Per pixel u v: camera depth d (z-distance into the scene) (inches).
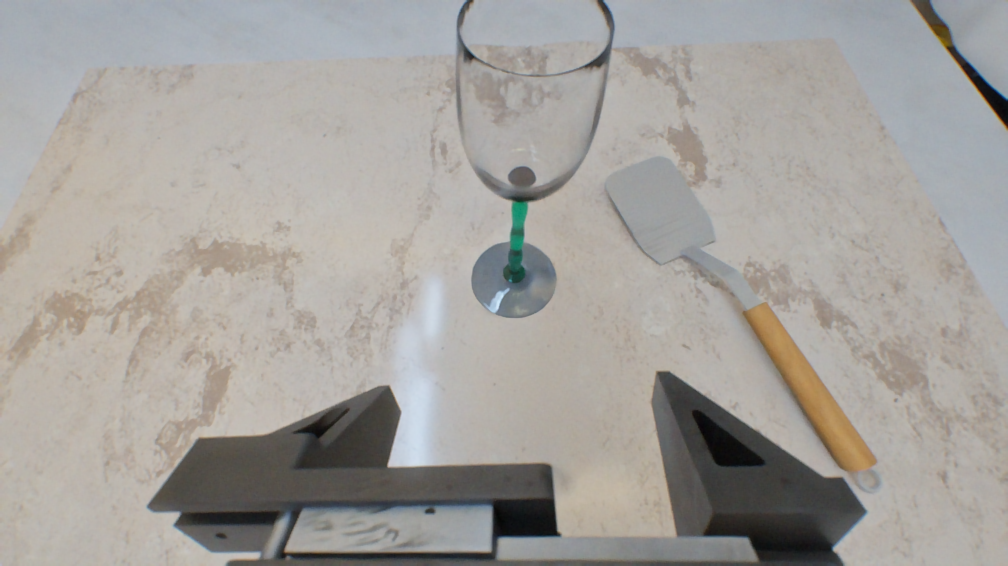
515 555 2.82
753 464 3.94
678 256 13.47
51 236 14.20
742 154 15.39
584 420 11.48
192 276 13.50
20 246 14.04
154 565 10.17
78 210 14.64
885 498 10.61
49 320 12.90
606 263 13.53
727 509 3.48
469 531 2.79
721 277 12.17
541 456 11.10
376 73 17.45
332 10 19.40
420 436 11.35
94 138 16.06
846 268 13.36
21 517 10.64
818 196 14.56
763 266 13.43
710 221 13.93
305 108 16.63
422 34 18.61
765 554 3.78
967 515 10.43
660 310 12.82
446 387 11.90
